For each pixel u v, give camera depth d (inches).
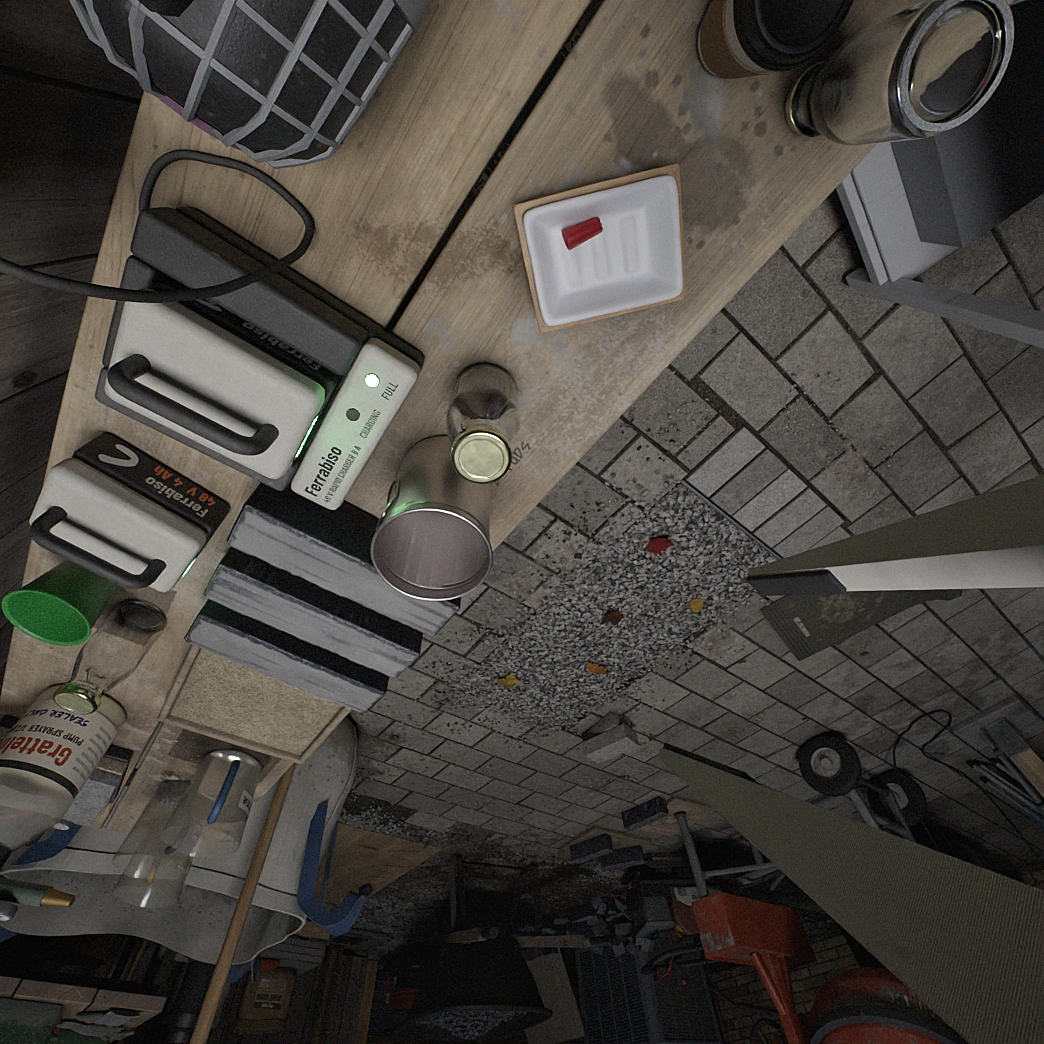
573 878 117.46
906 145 28.31
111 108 13.82
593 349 17.76
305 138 8.90
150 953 120.55
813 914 150.25
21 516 22.40
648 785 90.02
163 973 119.48
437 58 12.79
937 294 30.68
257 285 13.57
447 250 15.66
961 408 47.02
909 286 32.94
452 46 12.66
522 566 56.78
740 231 15.61
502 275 16.17
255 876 46.90
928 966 2.75
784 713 77.79
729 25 10.34
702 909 83.28
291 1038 125.87
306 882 53.39
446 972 90.77
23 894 21.42
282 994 121.09
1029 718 81.31
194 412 12.65
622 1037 127.68
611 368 18.21
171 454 19.47
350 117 9.47
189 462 19.72
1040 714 83.31
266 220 14.88
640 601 60.43
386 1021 229.91
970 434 48.89
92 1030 60.73
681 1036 126.29
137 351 12.88
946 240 30.48
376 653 22.40
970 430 48.61
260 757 33.21
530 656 65.72
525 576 57.60
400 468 18.95
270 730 28.83
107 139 14.38
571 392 18.70
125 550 18.28
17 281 14.35
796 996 162.78
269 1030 119.32
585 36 12.65
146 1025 111.55
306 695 26.89
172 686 25.69
